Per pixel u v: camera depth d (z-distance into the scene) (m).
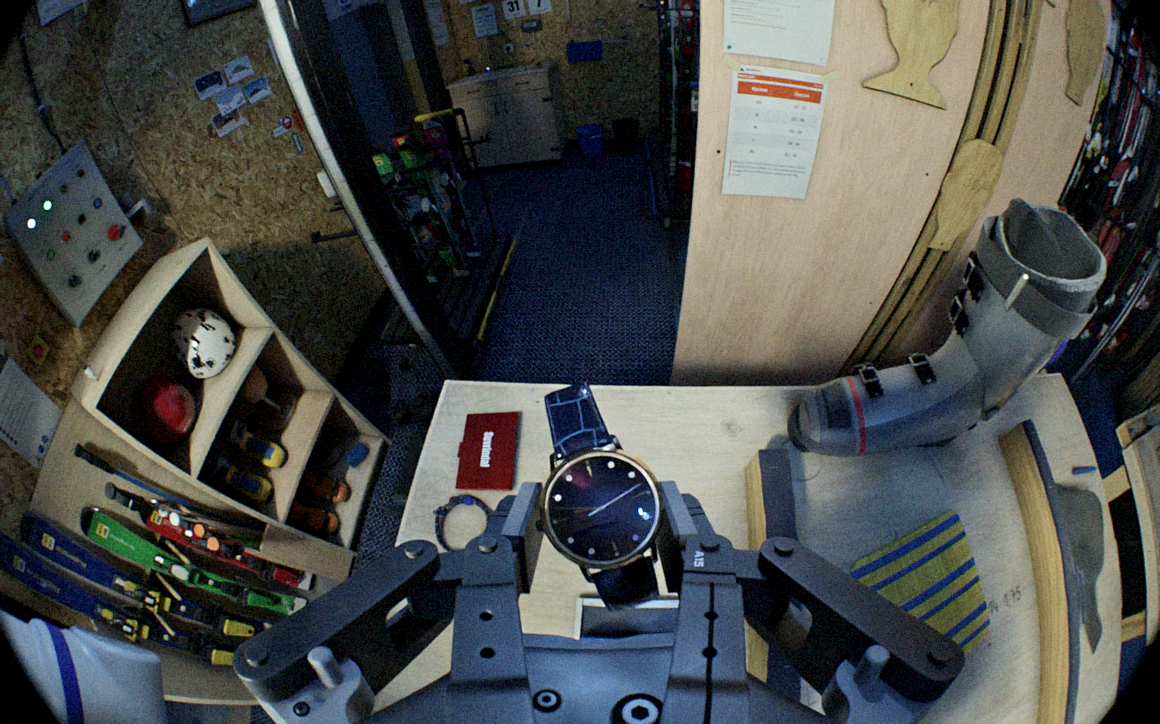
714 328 1.078
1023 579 0.204
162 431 0.561
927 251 0.744
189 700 0.283
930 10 0.300
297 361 1.035
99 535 0.350
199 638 0.534
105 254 0.446
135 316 0.476
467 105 2.713
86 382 0.360
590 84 2.913
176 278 0.557
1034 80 0.266
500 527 0.101
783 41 0.464
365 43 2.209
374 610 0.058
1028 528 0.241
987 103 0.391
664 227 2.349
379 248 0.964
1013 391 0.227
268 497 0.898
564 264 2.204
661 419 0.484
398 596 0.065
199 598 0.683
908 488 0.357
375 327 2.056
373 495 1.379
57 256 0.275
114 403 0.532
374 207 0.886
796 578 0.063
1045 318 0.150
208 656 0.512
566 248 2.317
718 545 0.080
